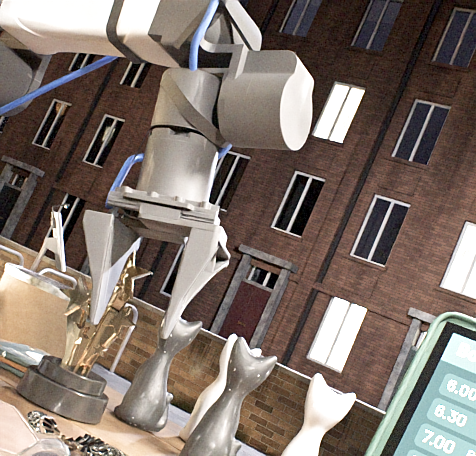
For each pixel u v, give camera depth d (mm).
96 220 524
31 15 667
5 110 718
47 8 664
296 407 7669
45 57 737
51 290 3258
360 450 7264
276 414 7738
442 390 431
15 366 671
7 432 405
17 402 570
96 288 515
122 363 8733
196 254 515
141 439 636
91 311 512
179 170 552
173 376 8394
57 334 3264
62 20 652
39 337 3239
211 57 574
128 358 8721
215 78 569
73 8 651
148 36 597
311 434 591
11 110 731
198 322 709
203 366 8272
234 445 591
